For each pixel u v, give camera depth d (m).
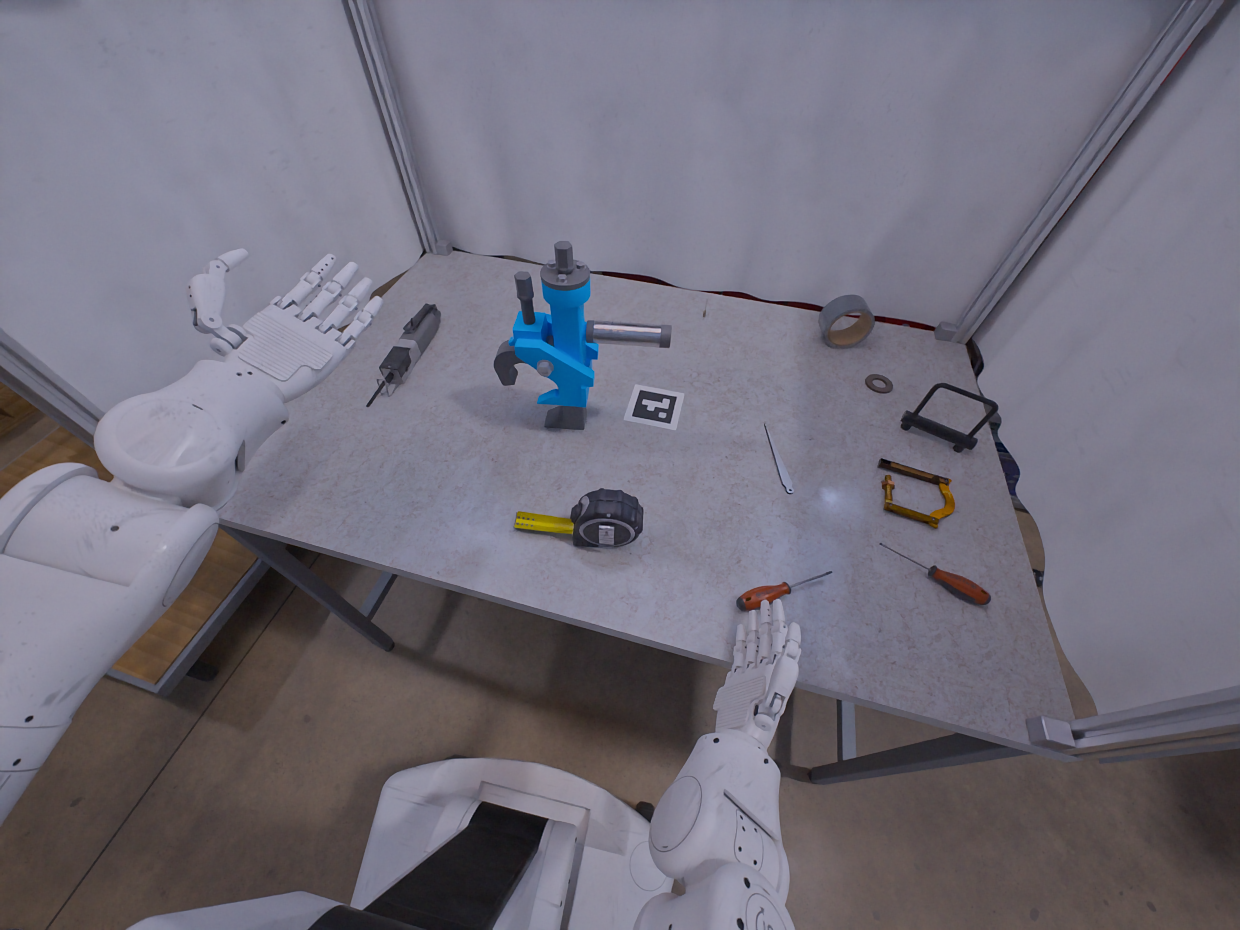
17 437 1.797
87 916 0.994
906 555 0.678
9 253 0.498
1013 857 1.087
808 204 0.899
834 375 0.913
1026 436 0.769
